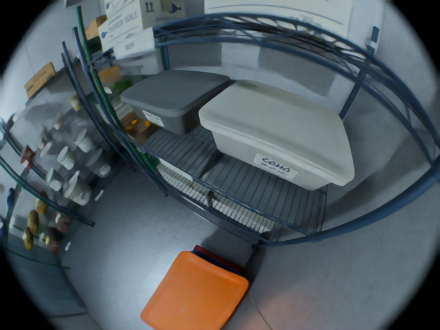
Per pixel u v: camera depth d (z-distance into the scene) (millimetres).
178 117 409
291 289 271
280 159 325
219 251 1013
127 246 963
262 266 643
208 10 155
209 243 1055
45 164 571
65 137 770
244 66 531
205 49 535
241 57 500
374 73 87
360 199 217
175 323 315
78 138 763
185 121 443
